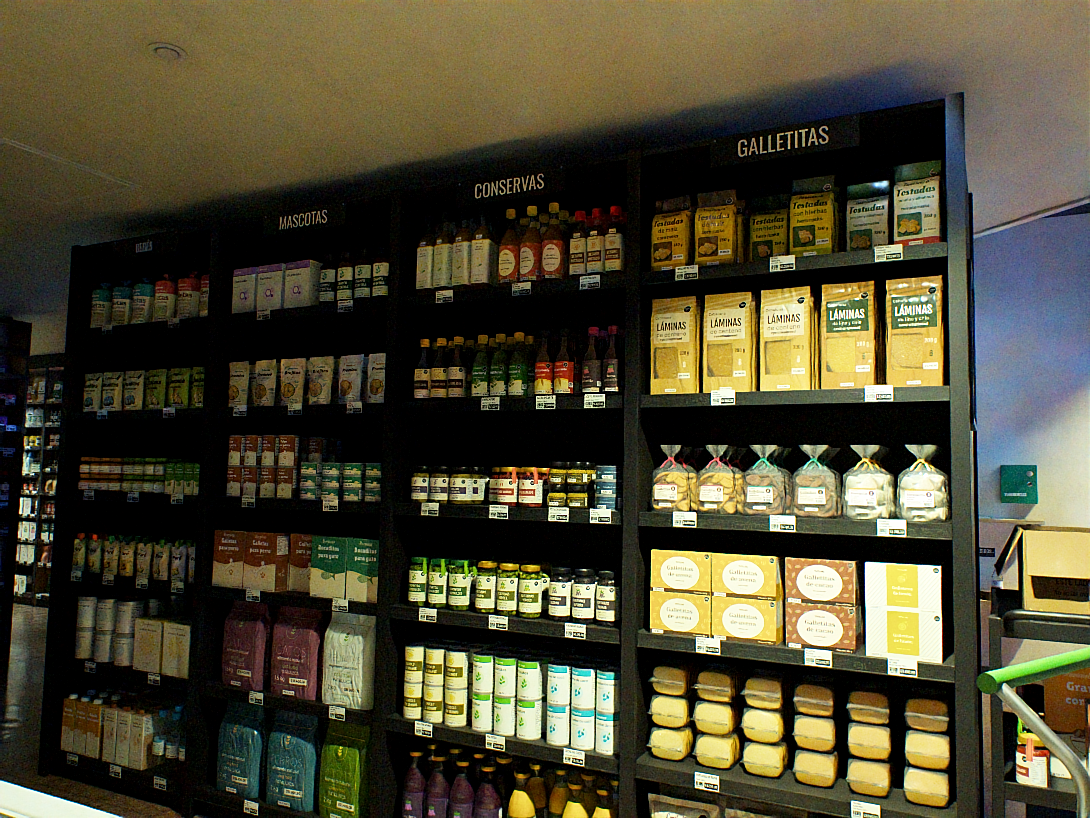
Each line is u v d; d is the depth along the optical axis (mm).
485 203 2646
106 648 3354
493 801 2515
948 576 2302
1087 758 1978
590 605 2418
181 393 3245
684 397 2298
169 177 3071
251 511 3290
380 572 2699
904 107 2098
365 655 2761
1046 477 5421
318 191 3189
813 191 2239
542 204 2854
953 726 2268
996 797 1944
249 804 2896
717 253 2311
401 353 2785
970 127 2507
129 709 3272
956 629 1938
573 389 2512
